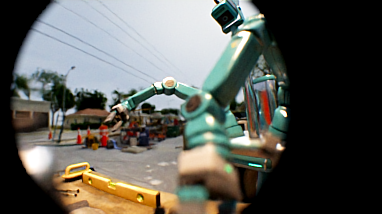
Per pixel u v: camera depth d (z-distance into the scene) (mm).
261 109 634
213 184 118
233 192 143
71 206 365
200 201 107
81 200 441
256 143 152
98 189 540
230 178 152
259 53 231
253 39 218
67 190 490
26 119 65
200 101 222
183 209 113
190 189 121
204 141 177
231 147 175
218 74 234
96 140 5896
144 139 5829
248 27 225
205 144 174
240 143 166
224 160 161
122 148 5134
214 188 116
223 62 241
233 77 220
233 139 541
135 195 447
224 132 190
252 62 229
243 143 163
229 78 218
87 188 544
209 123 188
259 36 219
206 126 189
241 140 500
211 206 380
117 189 490
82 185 571
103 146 5827
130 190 460
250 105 528
